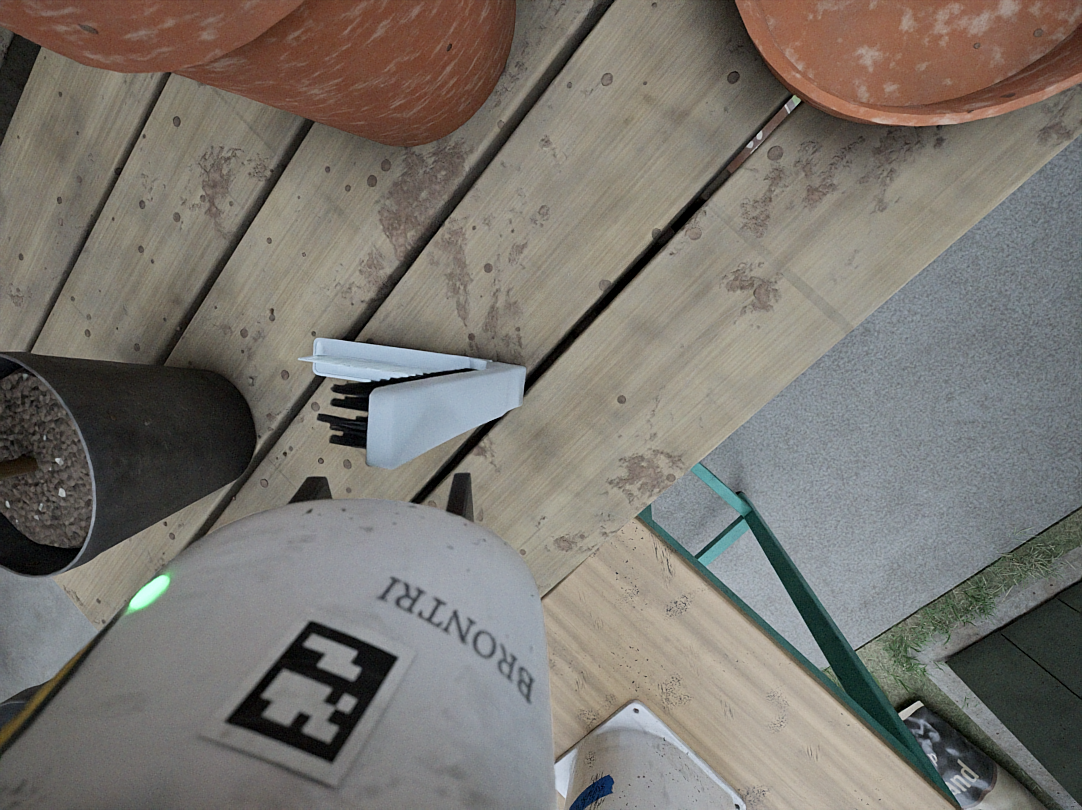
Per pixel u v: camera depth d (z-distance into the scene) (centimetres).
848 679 47.5
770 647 35.0
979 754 97.9
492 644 6.2
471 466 25.6
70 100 28.7
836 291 20.1
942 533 96.1
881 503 98.1
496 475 25.3
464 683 5.4
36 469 21.0
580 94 21.4
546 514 25.0
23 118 29.8
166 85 26.7
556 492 24.6
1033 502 91.5
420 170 23.8
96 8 9.4
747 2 16.9
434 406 13.6
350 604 5.8
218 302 28.1
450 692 5.2
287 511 7.5
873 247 19.5
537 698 6.2
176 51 10.8
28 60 34.4
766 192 20.2
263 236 26.6
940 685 101.2
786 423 100.3
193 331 28.9
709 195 22.8
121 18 9.7
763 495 103.7
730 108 20.0
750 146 66.4
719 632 35.8
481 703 5.4
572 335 37.1
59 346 31.9
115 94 27.8
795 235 20.2
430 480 27.4
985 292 88.3
